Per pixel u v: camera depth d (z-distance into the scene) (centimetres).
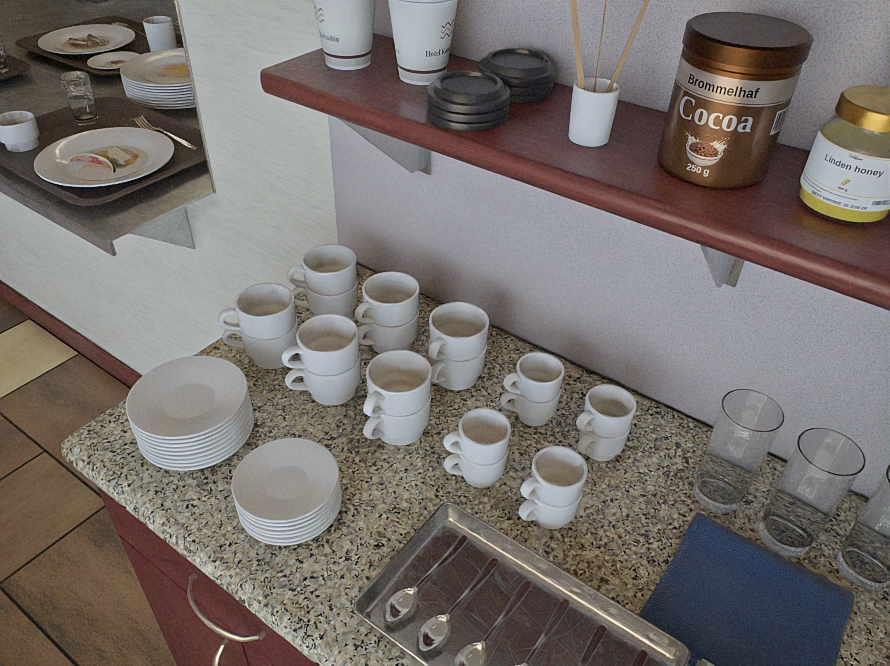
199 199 140.7
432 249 112.3
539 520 82.3
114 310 206.3
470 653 71.3
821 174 60.0
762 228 59.9
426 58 80.5
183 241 155.9
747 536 83.7
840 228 60.2
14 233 222.8
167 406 88.6
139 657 161.2
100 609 169.8
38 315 246.2
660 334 94.6
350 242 123.7
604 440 88.2
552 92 82.1
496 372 104.4
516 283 105.4
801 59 58.4
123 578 176.2
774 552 81.2
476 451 82.8
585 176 66.3
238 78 121.0
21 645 162.6
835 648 73.0
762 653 72.3
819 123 70.3
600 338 101.1
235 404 87.8
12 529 186.1
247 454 91.3
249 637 85.7
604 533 83.5
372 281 104.7
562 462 83.3
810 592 77.1
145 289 186.3
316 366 92.9
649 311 93.8
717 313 87.9
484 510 85.6
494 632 73.5
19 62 188.5
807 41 58.3
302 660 83.1
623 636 73.5
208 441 85.7
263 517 77.0
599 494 87.9
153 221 133.9
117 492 87.1
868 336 78.2
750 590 77.7
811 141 71.6
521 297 106.2
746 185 64.9
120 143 154.9
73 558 180.0
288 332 100.5
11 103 172.8
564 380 103.5
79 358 237.3
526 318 107.8
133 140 155.2
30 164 148.3
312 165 121.1
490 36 87.1
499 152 70.4
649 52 76.6
